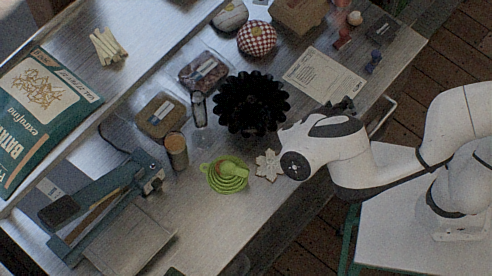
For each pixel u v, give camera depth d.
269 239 2.616
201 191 2.023
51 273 1.916
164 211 1.997
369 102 2.146
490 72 3.218
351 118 1.455
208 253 1.943
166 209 2.000
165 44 1.669
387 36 2.230
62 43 1.674
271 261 2.579
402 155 2.109
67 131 1.560
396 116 3.118
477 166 1.625
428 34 3.189
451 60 3.246
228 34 2.256
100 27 1.693
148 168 1.970
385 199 2.048
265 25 2.196
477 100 1.343
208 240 1.959
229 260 1.934
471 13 3.366
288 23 2.208
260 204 2.005
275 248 2.600
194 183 2.034
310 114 1.590
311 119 1.556
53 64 1.629
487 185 1.635
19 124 1.512
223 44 2.239
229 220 1.985
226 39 2.247
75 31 1.689
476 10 3.374
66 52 1.663
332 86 2.167
